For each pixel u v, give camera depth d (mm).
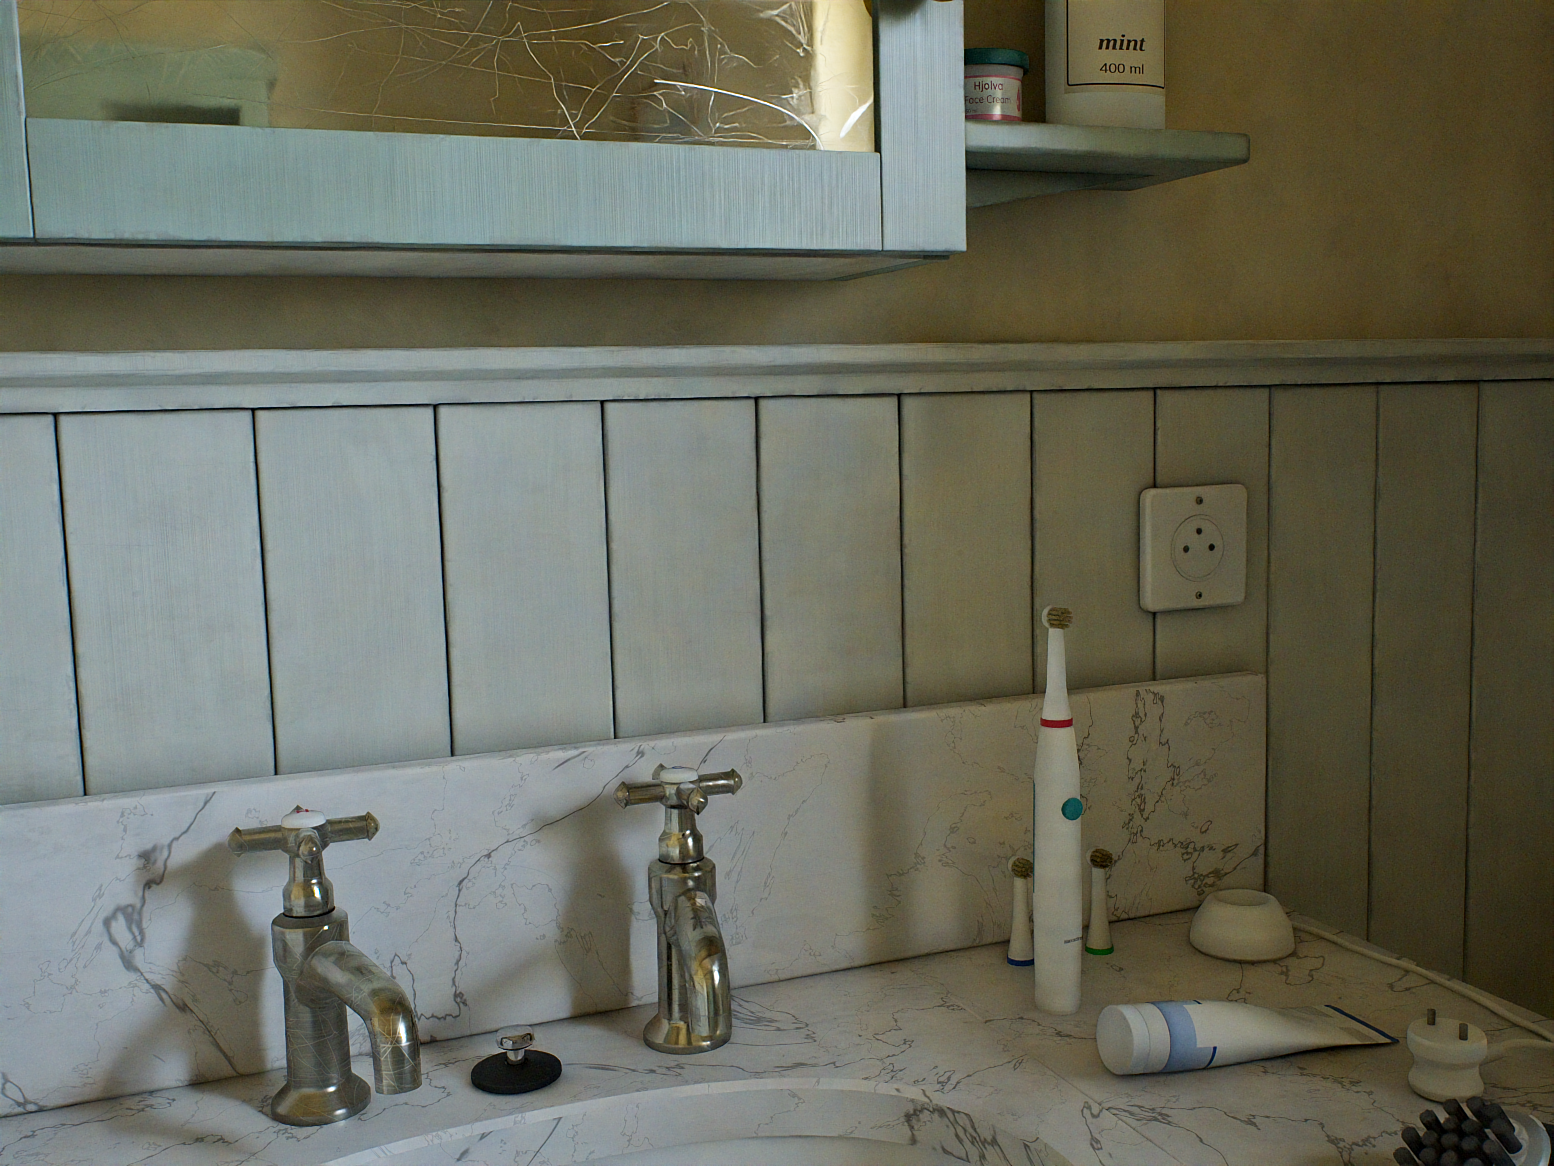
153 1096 819
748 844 940
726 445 935
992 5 987
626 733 929
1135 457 1047
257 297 837
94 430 801
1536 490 1189
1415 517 1146
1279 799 1124
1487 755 1197
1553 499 1196
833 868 964
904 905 986
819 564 965
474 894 878
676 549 929
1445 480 1154
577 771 894
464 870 875
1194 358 1037
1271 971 956
